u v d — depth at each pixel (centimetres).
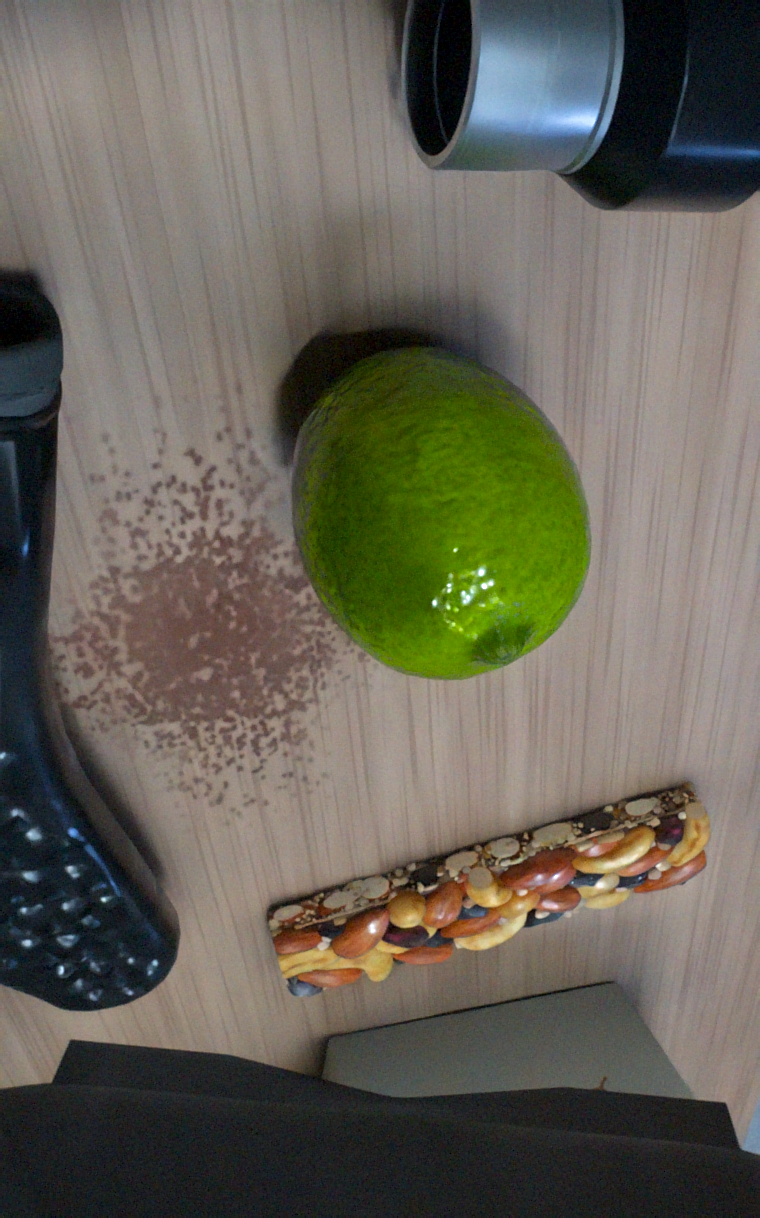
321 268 24.3
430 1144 5.9
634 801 38.7
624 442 29.2
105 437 25.5
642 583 32.6
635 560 31.9
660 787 38.9
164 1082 6.3
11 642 24.9
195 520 27.4
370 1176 5.6
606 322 26.9
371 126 22.7
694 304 27.2
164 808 33.4
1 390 21.2
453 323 25.9
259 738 32.5
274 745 32.8
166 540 27.6
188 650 29.8
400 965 41.7
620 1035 44.4
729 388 29.0
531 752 36.0
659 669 35.1
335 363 25.7
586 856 38.2
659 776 38.5
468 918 38.2
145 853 34.4
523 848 38.1
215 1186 5.5
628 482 30.1
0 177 21.5
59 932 31.2
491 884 37.3
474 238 24.7
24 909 30.3
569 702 35.0
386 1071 42.6
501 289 25.6
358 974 39.1
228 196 22.8
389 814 36.2
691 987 48.3
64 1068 6.3
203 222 23.0
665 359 27.9
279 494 27.6
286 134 22.4
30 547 23.7
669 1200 5.6
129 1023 39.7
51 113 21.1
